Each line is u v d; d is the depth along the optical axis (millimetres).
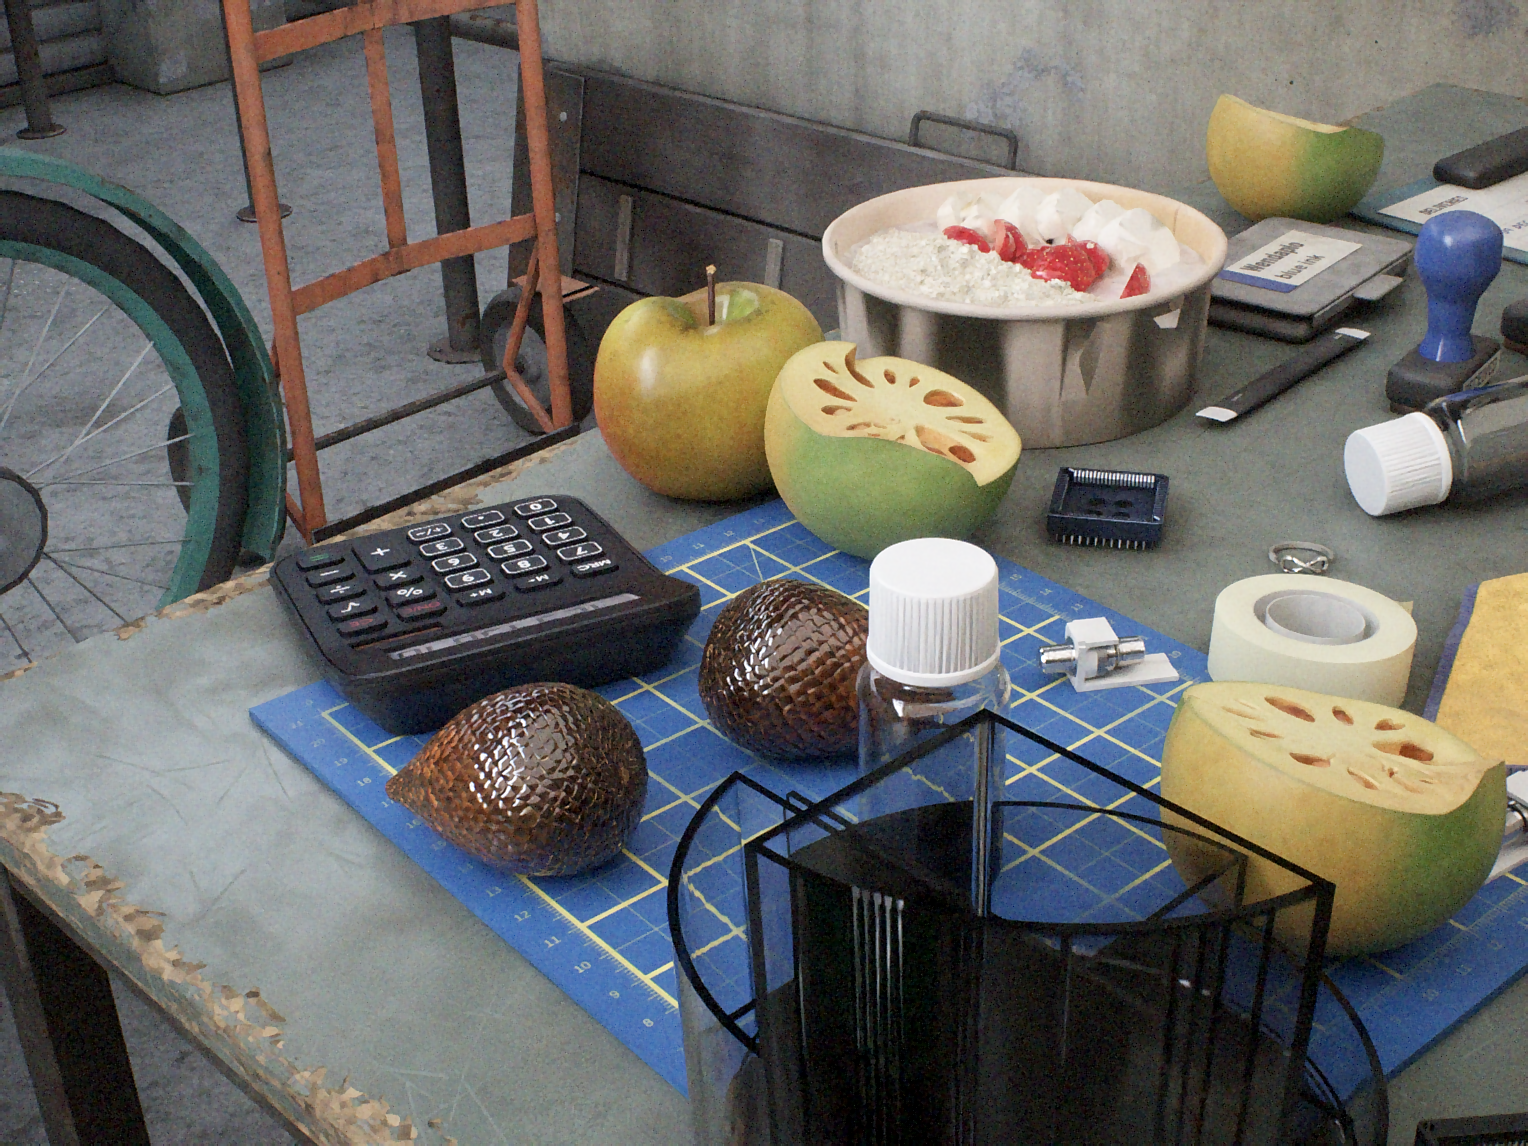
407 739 548
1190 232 758
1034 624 591
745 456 649
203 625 614
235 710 569
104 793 534
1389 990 443
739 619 517
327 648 569
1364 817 410
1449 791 420
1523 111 1061
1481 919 463
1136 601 607
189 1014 467
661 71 2537
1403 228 893
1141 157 2056
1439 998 439
